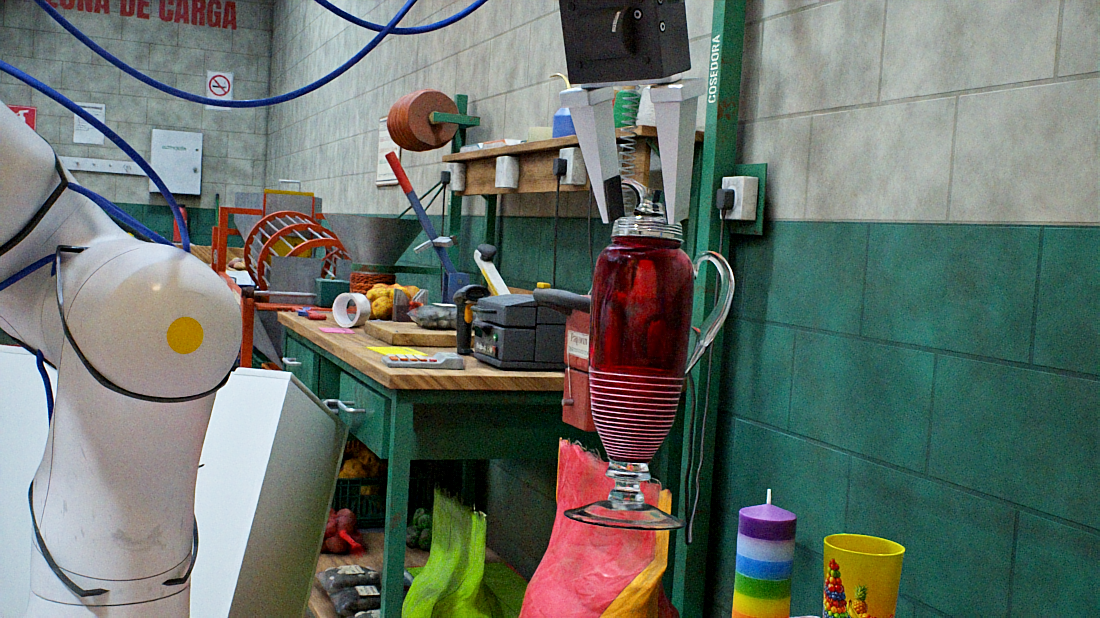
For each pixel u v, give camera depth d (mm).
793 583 2202
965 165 1807
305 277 4737
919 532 1876
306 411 2452
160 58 8886
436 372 2336
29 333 826
